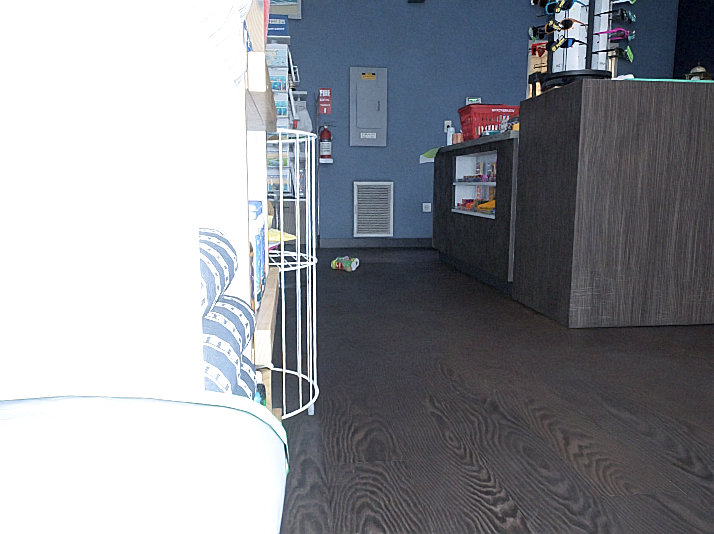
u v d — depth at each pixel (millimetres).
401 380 1875
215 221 653
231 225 656
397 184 5752
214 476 176
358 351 2197
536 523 1087
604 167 2466
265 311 829
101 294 301
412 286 3595
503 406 1659
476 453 1369
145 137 293
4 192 288
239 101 596
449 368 1999
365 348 2238
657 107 2456
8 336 299
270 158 3517
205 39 359
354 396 1732
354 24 5482
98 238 297
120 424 207
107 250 299
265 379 1309
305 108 5363
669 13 5844
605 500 1167
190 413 222
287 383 1843
